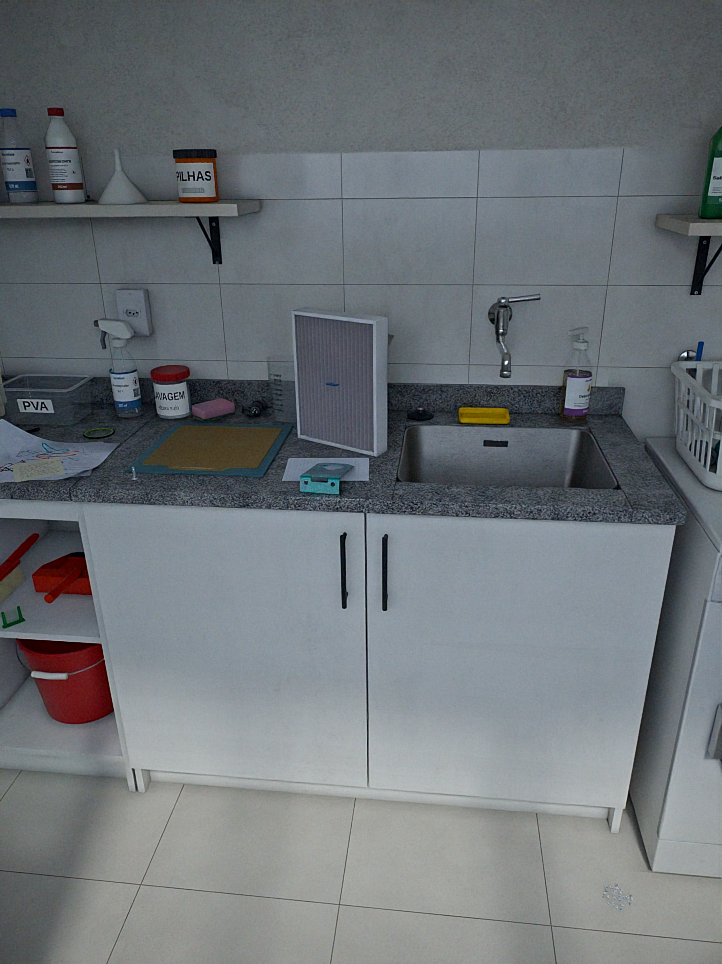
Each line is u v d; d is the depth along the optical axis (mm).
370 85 1628
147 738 1754
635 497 1389
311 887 1608
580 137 1621
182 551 1528
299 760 1725
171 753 1764
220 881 1625
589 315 1771
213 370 1940
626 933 1503
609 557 1419
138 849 1704
